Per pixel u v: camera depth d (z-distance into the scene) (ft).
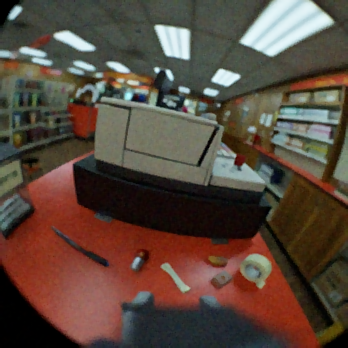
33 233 0.281
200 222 0.834
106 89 16.241
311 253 2.533
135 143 0.705
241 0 2.503
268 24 3.192
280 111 7.017
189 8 3.354
